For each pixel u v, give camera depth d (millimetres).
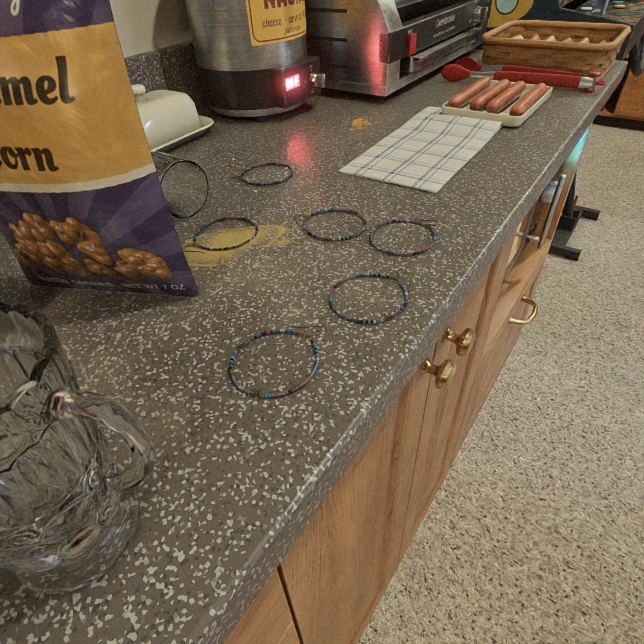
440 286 383
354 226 466
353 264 414
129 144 290
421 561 1062
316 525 371
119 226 320
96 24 249
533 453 1260
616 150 2792
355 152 615
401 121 700
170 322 365
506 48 828
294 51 688
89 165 288
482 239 435
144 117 612
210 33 650
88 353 342
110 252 338
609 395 1397
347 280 396
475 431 1322
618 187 2424
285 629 406
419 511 946
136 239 332
